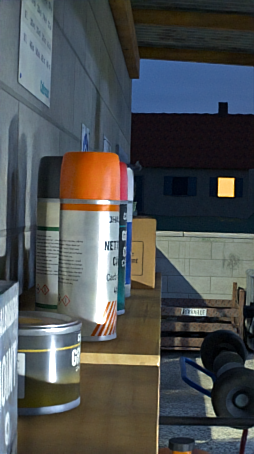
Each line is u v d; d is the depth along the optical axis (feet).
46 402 1.874
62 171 2.905
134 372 2.373
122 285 3.577
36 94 4.533
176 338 28.514
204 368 14.865
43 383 1.869
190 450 5.449
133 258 4.640
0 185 3.648
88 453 1.586
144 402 2.016
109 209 2.879
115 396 2.071
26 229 4.396
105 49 9.632
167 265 31.467
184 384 24.553
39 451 1.587
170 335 29.783
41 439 1.670
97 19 8.389
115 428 1.773
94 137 8.505
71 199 2.864
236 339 15.484
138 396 2.078
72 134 6.459
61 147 5.792
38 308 3.242
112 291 2.912
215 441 18.597
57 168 3.181
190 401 22.427
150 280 4.645
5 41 3.626
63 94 5.800
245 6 12.234
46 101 4.928
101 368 2.417
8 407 1.350
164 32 14.747
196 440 18.658
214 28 12.767
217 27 12.708
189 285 31.464
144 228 4.633
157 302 4.048
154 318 3.490
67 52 5.941
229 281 31.397
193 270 31.435
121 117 13.667
